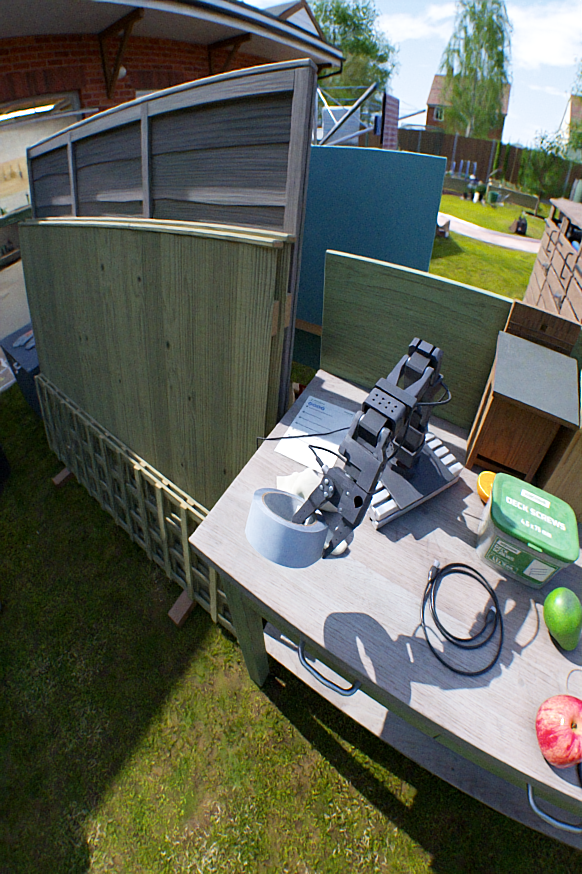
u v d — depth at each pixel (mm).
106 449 1495
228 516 638
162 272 877
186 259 811
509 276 4237
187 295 849
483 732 368
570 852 642
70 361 1462
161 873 738
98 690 1109
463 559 552
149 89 3995
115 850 762
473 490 656
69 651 1199
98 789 881
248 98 675
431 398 500
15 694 1053
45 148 1211
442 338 717
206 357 892
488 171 12735
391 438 406
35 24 2270
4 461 1815
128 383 1176
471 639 453
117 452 1306
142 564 1481
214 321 823
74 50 2912
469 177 11119
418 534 594
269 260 687
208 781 932
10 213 5542
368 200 864
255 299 736
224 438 951
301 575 552
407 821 824
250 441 893
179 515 1251
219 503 659
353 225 926
